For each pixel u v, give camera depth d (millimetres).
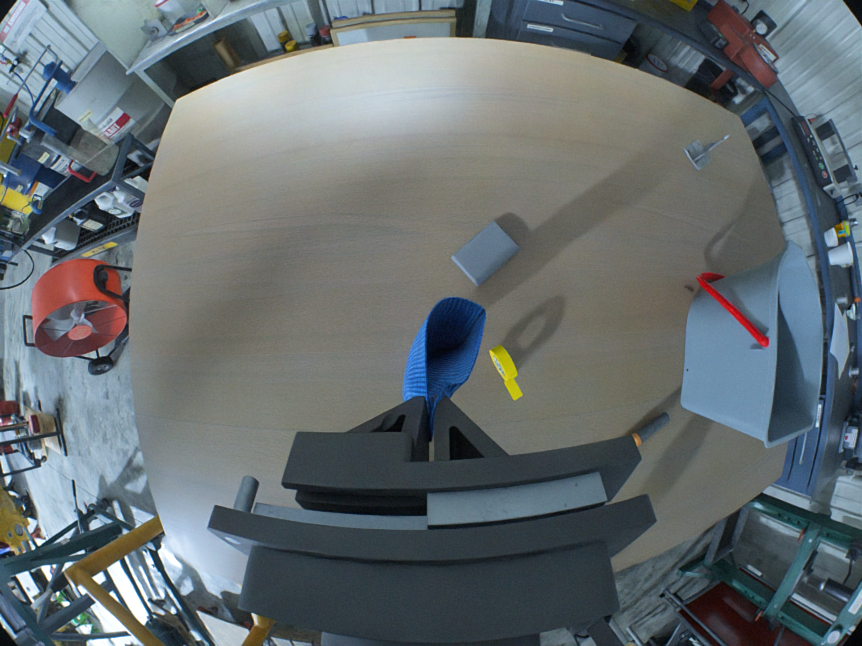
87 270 873
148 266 547
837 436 464
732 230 565
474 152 564
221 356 536
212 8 501
